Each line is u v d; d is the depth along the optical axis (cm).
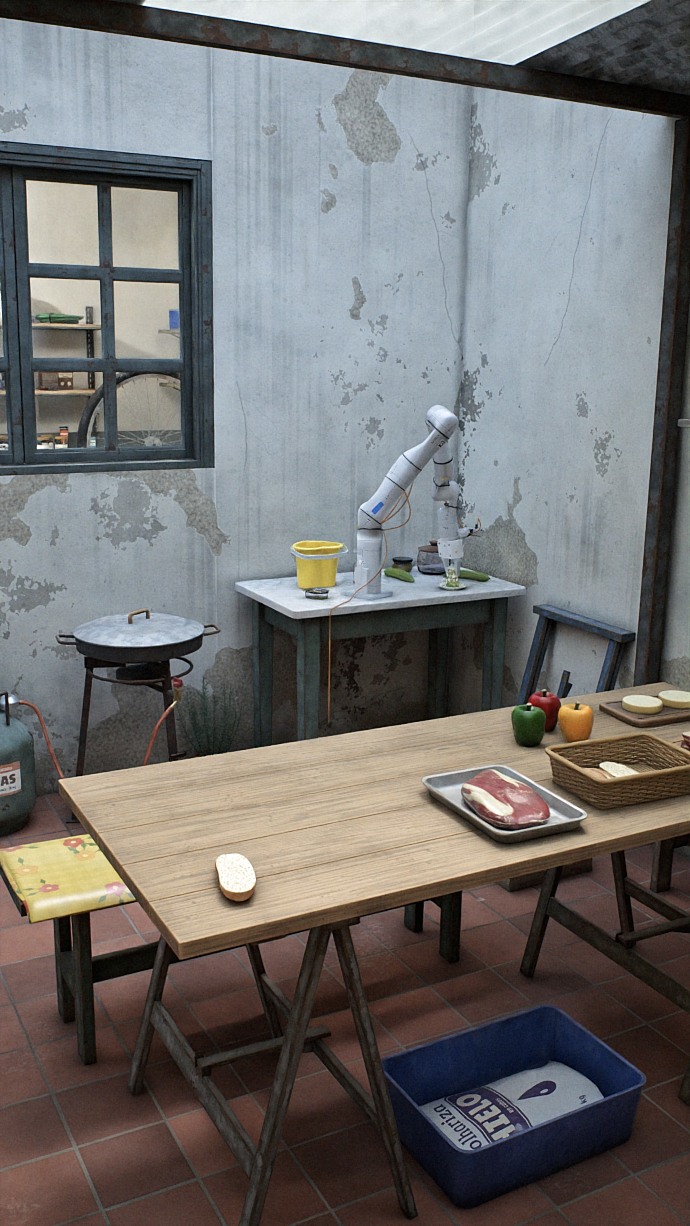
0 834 382.2
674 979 258.3
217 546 430.5
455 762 249.0
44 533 398.0
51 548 400.4
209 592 433.0
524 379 428.3
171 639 370.6
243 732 453.1
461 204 448.8
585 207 388.4
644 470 375.5
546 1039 262.2
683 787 230.9
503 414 442.3
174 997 289.0
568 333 403.0
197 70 388.5
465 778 235.6
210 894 186.7
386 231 435.8
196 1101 248.7
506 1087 244.1
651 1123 243.5
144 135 384.8
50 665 409.3
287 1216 215.6
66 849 268.0
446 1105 240.2
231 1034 273.7
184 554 424.8
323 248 424.9
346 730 476.4
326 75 410.9
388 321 444.6
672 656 372.2
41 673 408.4
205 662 438.6
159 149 388.3
